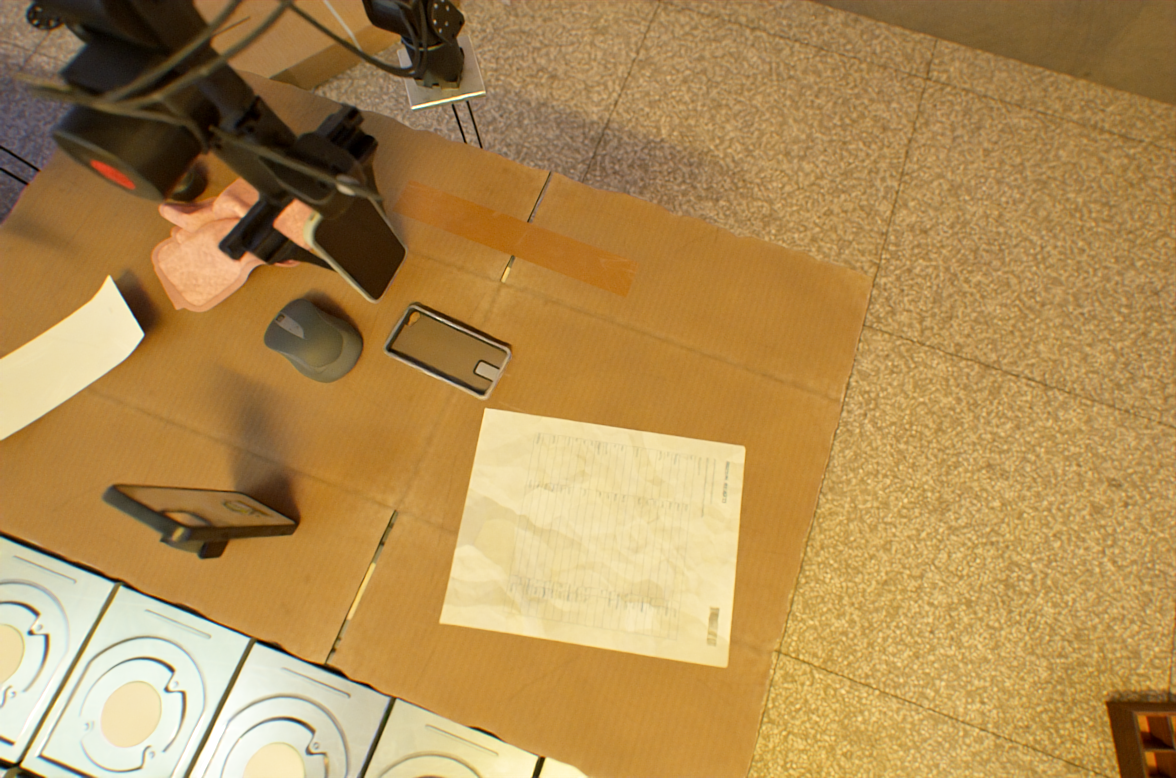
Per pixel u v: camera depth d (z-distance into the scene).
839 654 1.400
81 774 0.479
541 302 0.590
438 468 0.543
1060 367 1.604
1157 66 1.750
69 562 0.529
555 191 0.625
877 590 1.441
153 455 0.543
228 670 0.501
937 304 1.651
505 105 1.816
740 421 0.558
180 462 0.542
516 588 0.515
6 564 0.522
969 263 1.687
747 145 1.787
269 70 1.717
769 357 0.577
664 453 0.550
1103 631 1.421
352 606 0.515
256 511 0.497
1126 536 1.483
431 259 0.602
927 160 1.780
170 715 0.491
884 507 1.496
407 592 0.514
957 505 1.499
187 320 0.579
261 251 0.434
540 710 0.490
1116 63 1.784
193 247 0.571
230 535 0.426
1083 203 1.745
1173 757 1.294
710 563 0.522
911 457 1.532
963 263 1.687
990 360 1.607
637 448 0.551
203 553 0.484
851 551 1.465
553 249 0.605
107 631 0.508
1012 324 1.637
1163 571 1.461
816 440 0.554
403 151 0.636
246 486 0.537
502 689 0.495
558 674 0.498
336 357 0.546
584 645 0.504
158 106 0.334
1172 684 1.391
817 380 0.571
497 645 0.504
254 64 1.723
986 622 1.424
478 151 0.638
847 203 1.736
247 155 0.397
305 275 0.594
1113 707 1.356
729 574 0.519
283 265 0.579
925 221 1.722
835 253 1.690
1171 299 1.663
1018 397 1.579
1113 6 1.642
